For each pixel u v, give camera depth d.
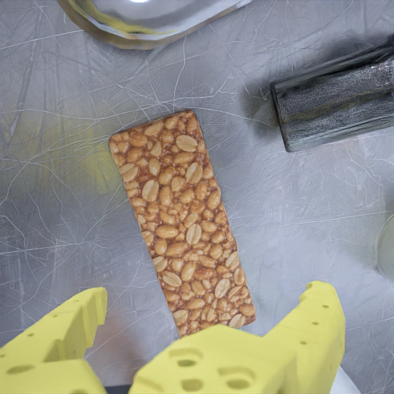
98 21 0.152
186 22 0.157
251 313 0.234
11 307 0.226
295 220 0.240
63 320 0.118
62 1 0.166
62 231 0.220
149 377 0.068
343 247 0.249
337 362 0.110
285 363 0.073
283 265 0.246
